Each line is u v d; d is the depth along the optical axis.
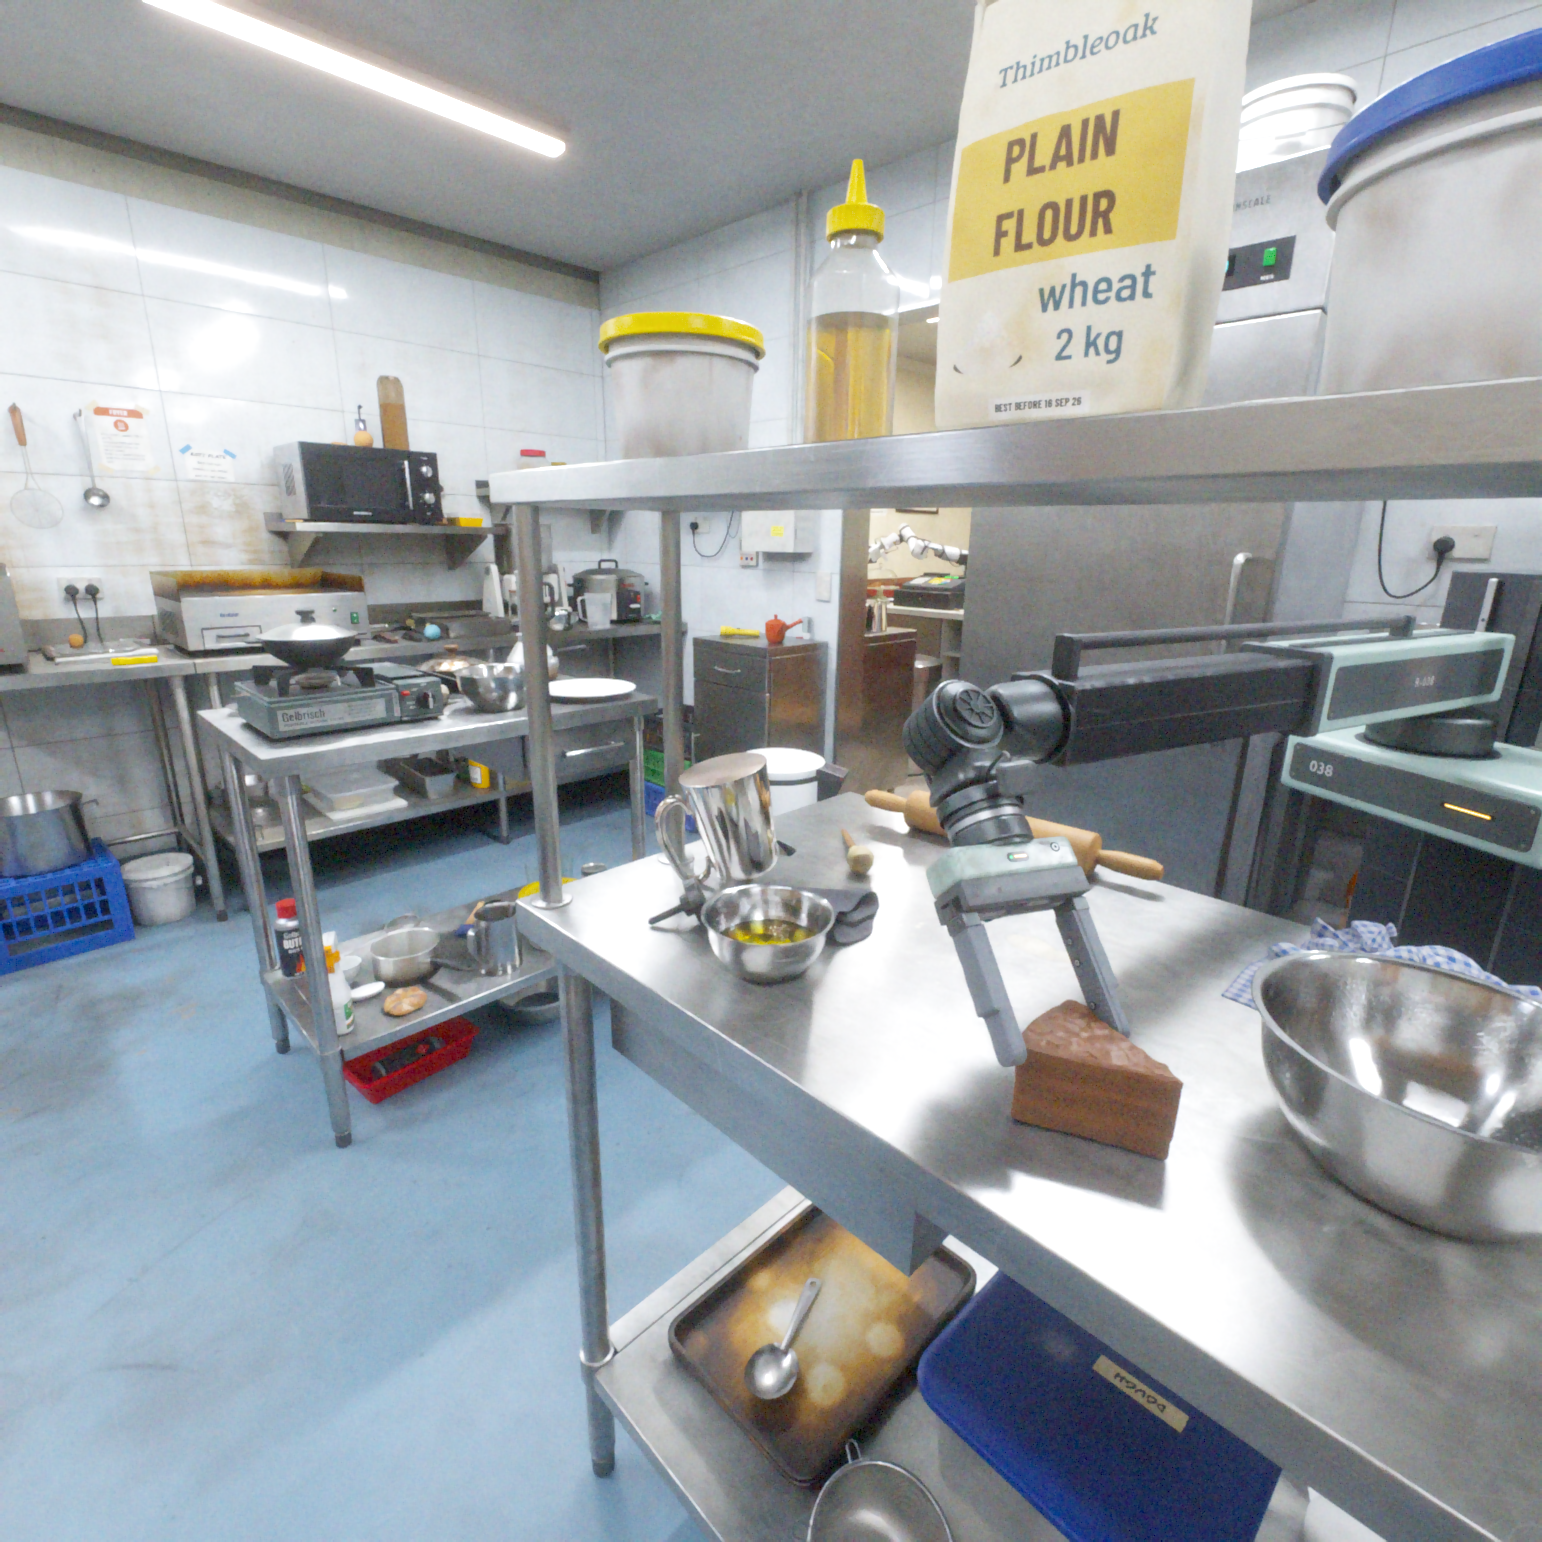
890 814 1.209
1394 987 0.605
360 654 2.844
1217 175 0.408
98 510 2.755
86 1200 1.594
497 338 3.591
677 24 1.976
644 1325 1.131
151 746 2.995
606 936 0.827
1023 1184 0.516
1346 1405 0.387
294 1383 1.258
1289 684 0.845
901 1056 0.643
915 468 0.443
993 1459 0.836
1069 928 0.614
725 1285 1.164
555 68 2.170
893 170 2.678
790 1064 0.631
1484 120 0.296
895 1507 0.922
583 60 2.132
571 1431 1.197
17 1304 1.379
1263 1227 0.487
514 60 2.137
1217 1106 0.591
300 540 3.044
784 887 0.823
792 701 3.175
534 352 3.723
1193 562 1.580
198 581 2.841
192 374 2.860
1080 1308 0.462
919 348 5.263
